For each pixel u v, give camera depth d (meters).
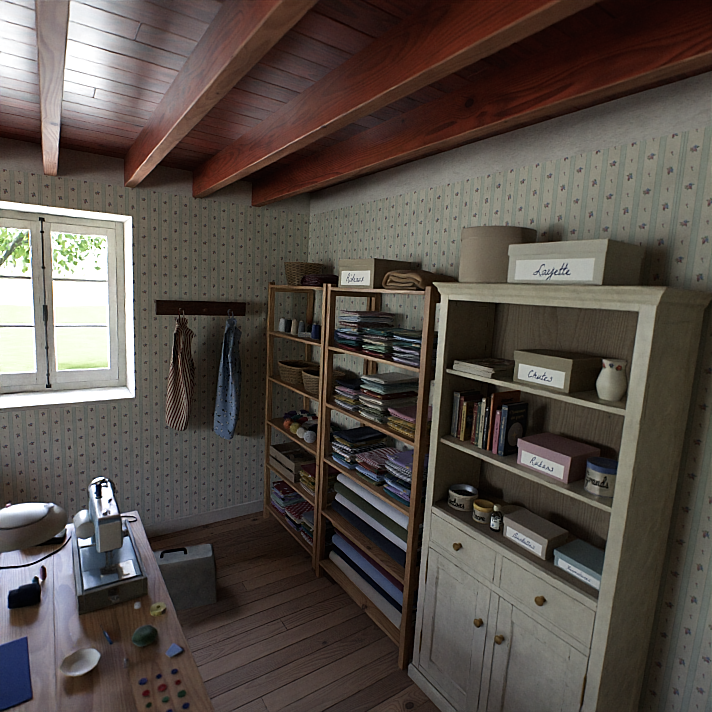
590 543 1.764
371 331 2.381
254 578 2.858
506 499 2.094
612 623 1.389
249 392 3.538
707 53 1.020
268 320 3.403
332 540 2.834
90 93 1.838
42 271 2.980
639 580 1.474
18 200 2.561
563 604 1.501
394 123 1.949
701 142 1.439
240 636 2.372
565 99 1.308
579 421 1.789
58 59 1.209
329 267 3.391
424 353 1.998
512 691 1.692
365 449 2.654
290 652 2.284
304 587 2.797
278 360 3.640
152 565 1.719
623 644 1.480
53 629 1.371
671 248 1.524
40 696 1.144
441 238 2.421
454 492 2.071
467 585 1.857
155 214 2.978
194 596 2.561
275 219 3.454
